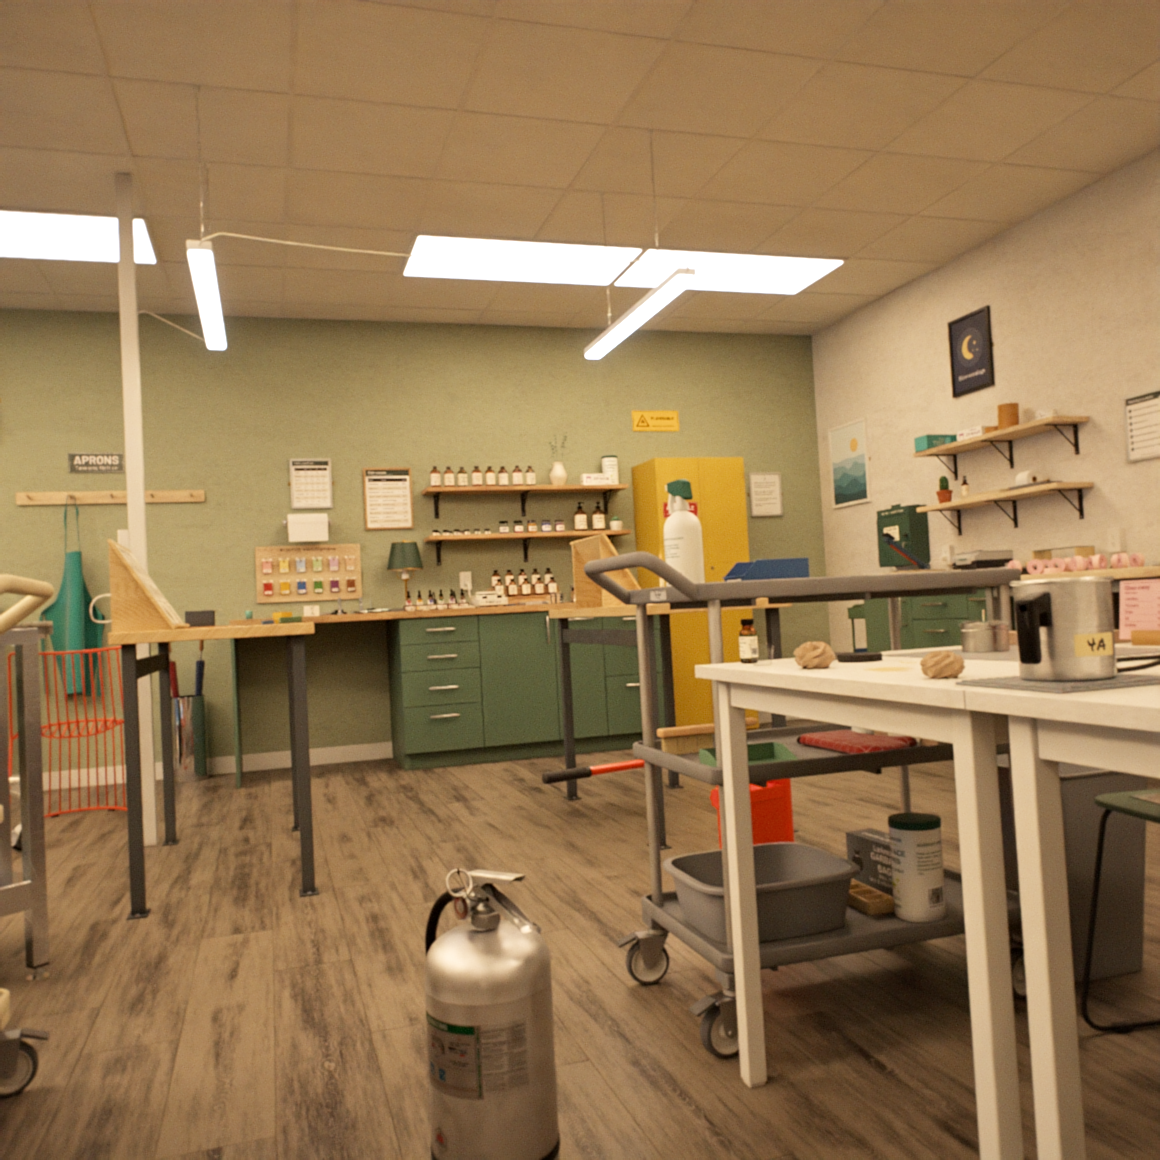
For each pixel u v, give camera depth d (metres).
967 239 5.523
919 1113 1.661
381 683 6.319
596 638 4.147
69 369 5.877
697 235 5.245
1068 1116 1.071
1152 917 2.562
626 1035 2.025
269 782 5.576
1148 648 1.632
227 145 3.995
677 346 7.031
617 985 2.296
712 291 6.201
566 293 6.086
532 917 2.844
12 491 5.759
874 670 1.489
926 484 6.149
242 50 3.344
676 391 7.012
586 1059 1.927
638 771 5.274
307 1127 1.724
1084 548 4.836
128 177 4.189
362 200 4.585
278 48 3.344
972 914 1.184
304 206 4.616
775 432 7.225
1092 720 0.960
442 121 3.895
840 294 6.391
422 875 3.375
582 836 3.828
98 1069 1.999
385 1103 1.794
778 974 2.311
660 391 6.976
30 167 4.091
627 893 3.032
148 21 3.158
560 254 5.379
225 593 6.072
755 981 1.788
